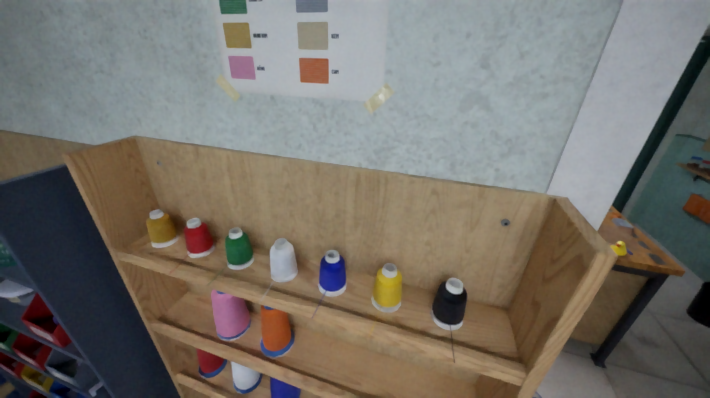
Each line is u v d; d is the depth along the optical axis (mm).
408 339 303
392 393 417
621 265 1467
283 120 345
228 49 325
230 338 487
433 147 301
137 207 452
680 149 2708
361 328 321
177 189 453
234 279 375
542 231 290
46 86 458
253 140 373
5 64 467
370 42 274
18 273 412
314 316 338
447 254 344
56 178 387
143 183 455
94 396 590
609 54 221
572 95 243
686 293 2329
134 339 541
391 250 369
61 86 446
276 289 371
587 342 1901
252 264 414
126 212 436
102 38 378
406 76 278
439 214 324
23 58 446
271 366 441
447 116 282
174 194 462
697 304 2061
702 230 2379
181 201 464
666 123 2678
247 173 390
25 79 467
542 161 273
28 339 669
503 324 331
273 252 370
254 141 373
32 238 373
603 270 202
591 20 218
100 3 355
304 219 394
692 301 2114
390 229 355
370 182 334
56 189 389
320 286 372
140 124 427
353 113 312
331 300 357
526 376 273
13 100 504
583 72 233
